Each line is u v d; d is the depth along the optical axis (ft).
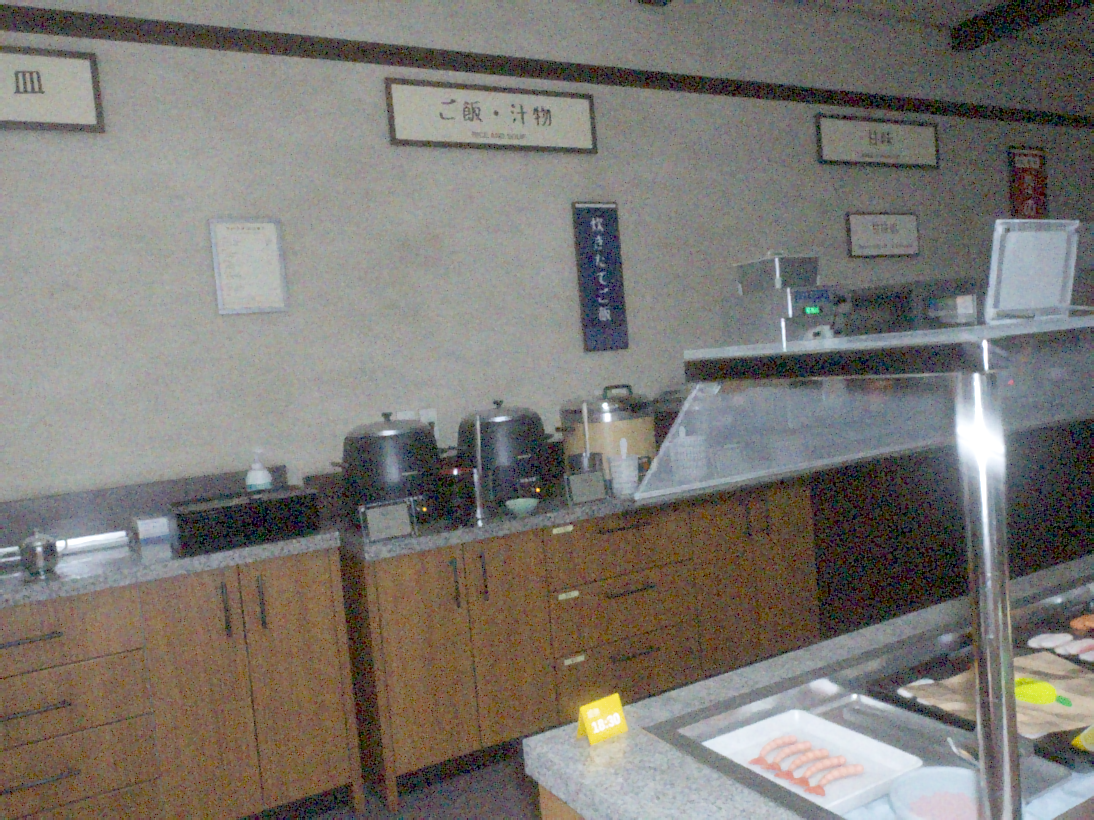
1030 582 4.851
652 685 10.079
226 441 9.752
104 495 9.097
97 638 7.438
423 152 10.864
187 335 9.546
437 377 10.976
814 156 14.134
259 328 9.917
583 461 9.954
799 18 13.951
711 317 13.117
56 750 7.295
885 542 12.006
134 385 9.294
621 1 12.287
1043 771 3.060
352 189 10.429
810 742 3.362
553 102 11.730
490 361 11.334
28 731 7.196
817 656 4.017
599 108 12.121
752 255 13.504
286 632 8.210
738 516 10.693
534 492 9.987
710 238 13.097
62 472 8.973
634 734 3.368
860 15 14.628
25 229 8.798
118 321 9.215
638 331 12.469
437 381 10.976
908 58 15.218
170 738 7.725
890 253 14.950
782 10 13.772
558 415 11.836
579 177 11.971
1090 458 14.407
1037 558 13.714
